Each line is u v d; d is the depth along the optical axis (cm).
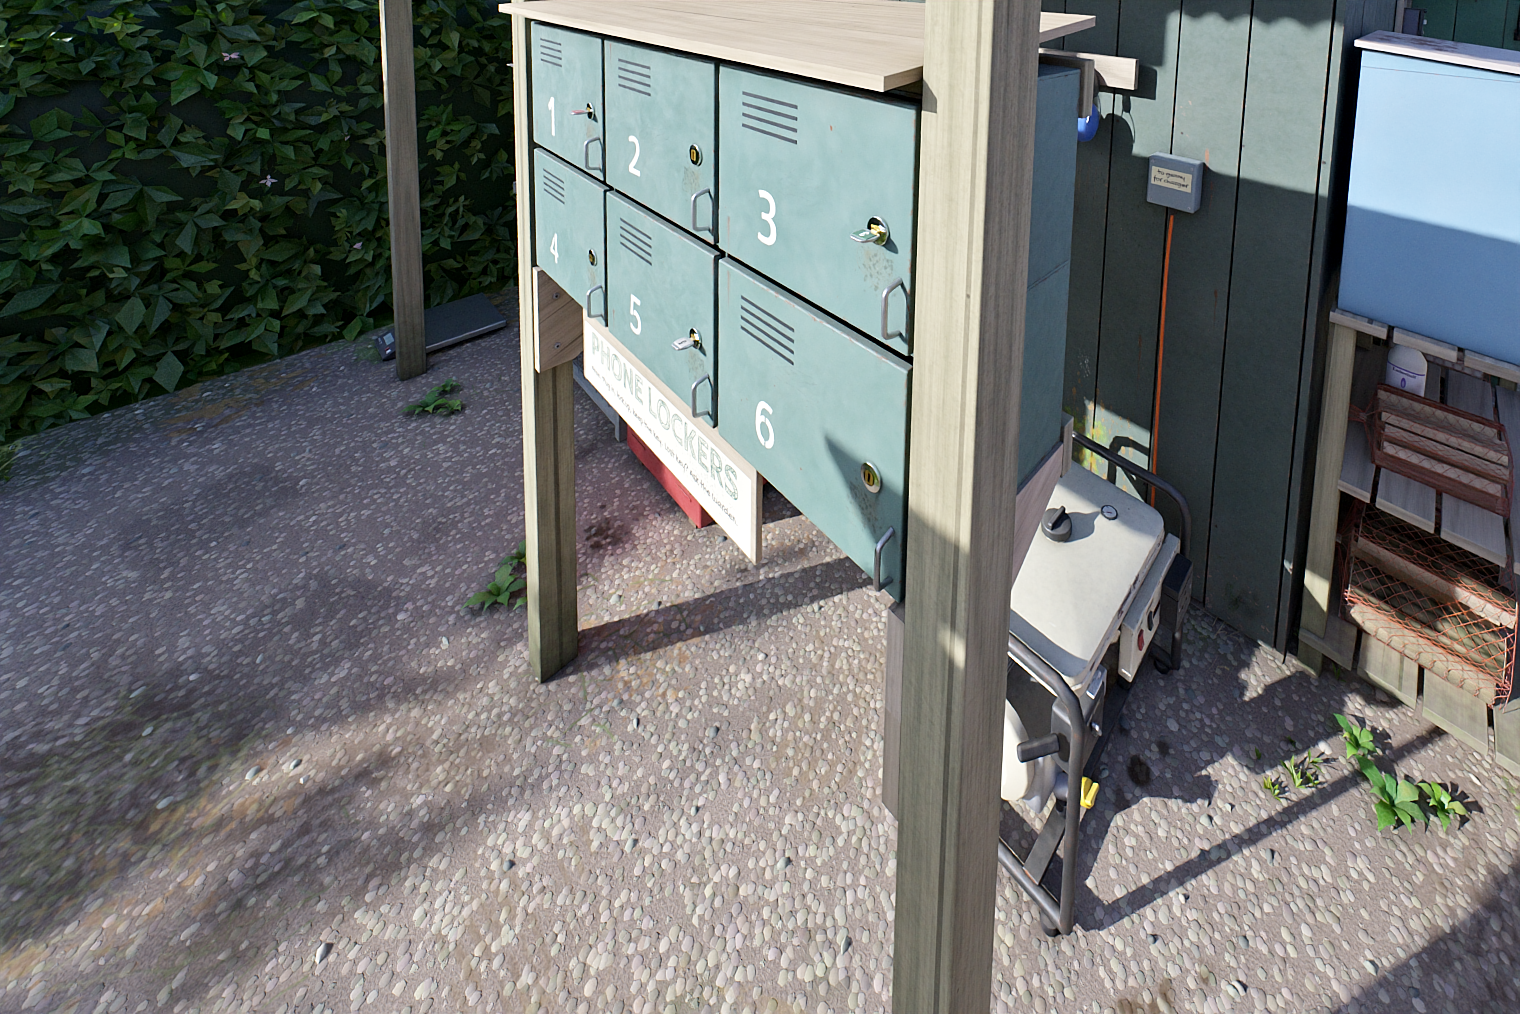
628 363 93.4
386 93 202.1
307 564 146.2
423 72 246.0
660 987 87.6
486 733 115.6
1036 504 72.7
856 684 126.0
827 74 51.5
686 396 79.8
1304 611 131.6
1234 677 130.0
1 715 115.5
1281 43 127.7
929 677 52.5
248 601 137.4
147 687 120.7
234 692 120.5
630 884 97.3
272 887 95.6
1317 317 127.5
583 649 130.4
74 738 112.5
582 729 116.8
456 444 184.1
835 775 111.6
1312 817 108.4
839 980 88.8
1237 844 104.6
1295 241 127.7
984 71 45.8
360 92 236.2
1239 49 133.0
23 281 181.0
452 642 130.8
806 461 63.6
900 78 48.7
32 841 99.4
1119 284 153.4
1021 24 48.1
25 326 184.4
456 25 252.6
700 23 78.0
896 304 54.0
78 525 153.8
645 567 148.8
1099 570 111.8
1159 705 124.4
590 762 112.0
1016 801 109.0
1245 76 132.5
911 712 54.1
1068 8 159.0
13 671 122.5
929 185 49.9
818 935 92.9
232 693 120.3
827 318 61.5
